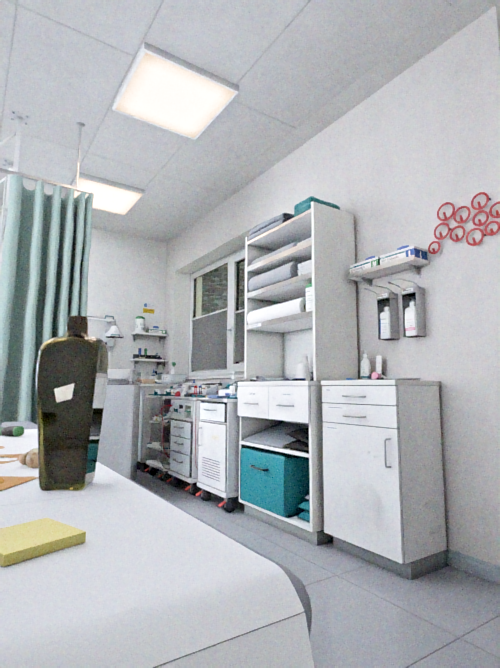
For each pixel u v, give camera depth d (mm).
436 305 2243
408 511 1940
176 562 370
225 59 2449
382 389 2043
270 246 3213
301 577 1930
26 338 2663
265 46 2354
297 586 350
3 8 2130
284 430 2932
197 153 3431
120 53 2411
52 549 389
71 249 2866
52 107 2880
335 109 2888
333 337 2539
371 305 2611
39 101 2820
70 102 2828
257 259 3092
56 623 272
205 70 2532
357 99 2787
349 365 2590
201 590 320
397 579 1916
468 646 1418
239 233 4016
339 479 2229
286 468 2525
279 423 3143
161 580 335
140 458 4287
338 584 1864
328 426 2326
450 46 2292
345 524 2171
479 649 1402
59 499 575
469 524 2012
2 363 2572
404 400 2007
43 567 357
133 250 5307
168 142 3280
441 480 2100
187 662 276
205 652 284
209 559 377
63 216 3011
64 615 282
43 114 2954
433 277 2271
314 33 2266
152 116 2901
